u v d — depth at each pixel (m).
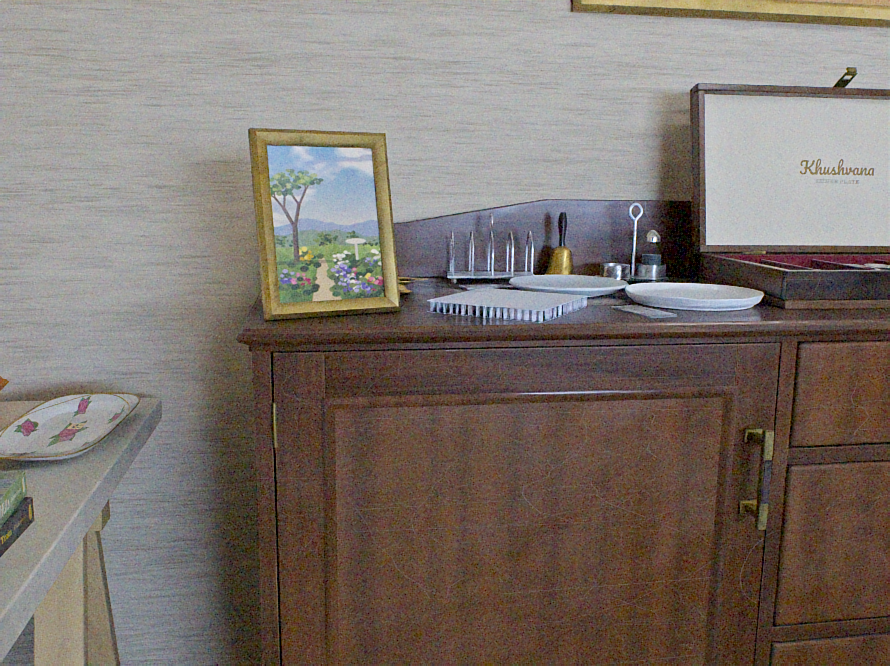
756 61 1.447
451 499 0.964
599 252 1.418
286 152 0.954
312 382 0.910
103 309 1.353
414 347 0.918
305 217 0.961
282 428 0.914
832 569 1.052
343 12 1.330
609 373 0.961
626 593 1.021
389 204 1.002
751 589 1.041
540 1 1.373
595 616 1.020
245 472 1.436
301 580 0.948
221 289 1.376
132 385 1.381
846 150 1.372
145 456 1.405
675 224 1.430
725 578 1.032
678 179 1.463
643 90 1.426
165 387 1.390
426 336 0.906
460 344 0.926
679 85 1.434
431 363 0.927
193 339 1.383
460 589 0.986
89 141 1.305
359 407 0.927
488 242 1.360
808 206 1.364
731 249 1.325
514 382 0.946
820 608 1.059
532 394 0.949
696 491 1.011
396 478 0.950
